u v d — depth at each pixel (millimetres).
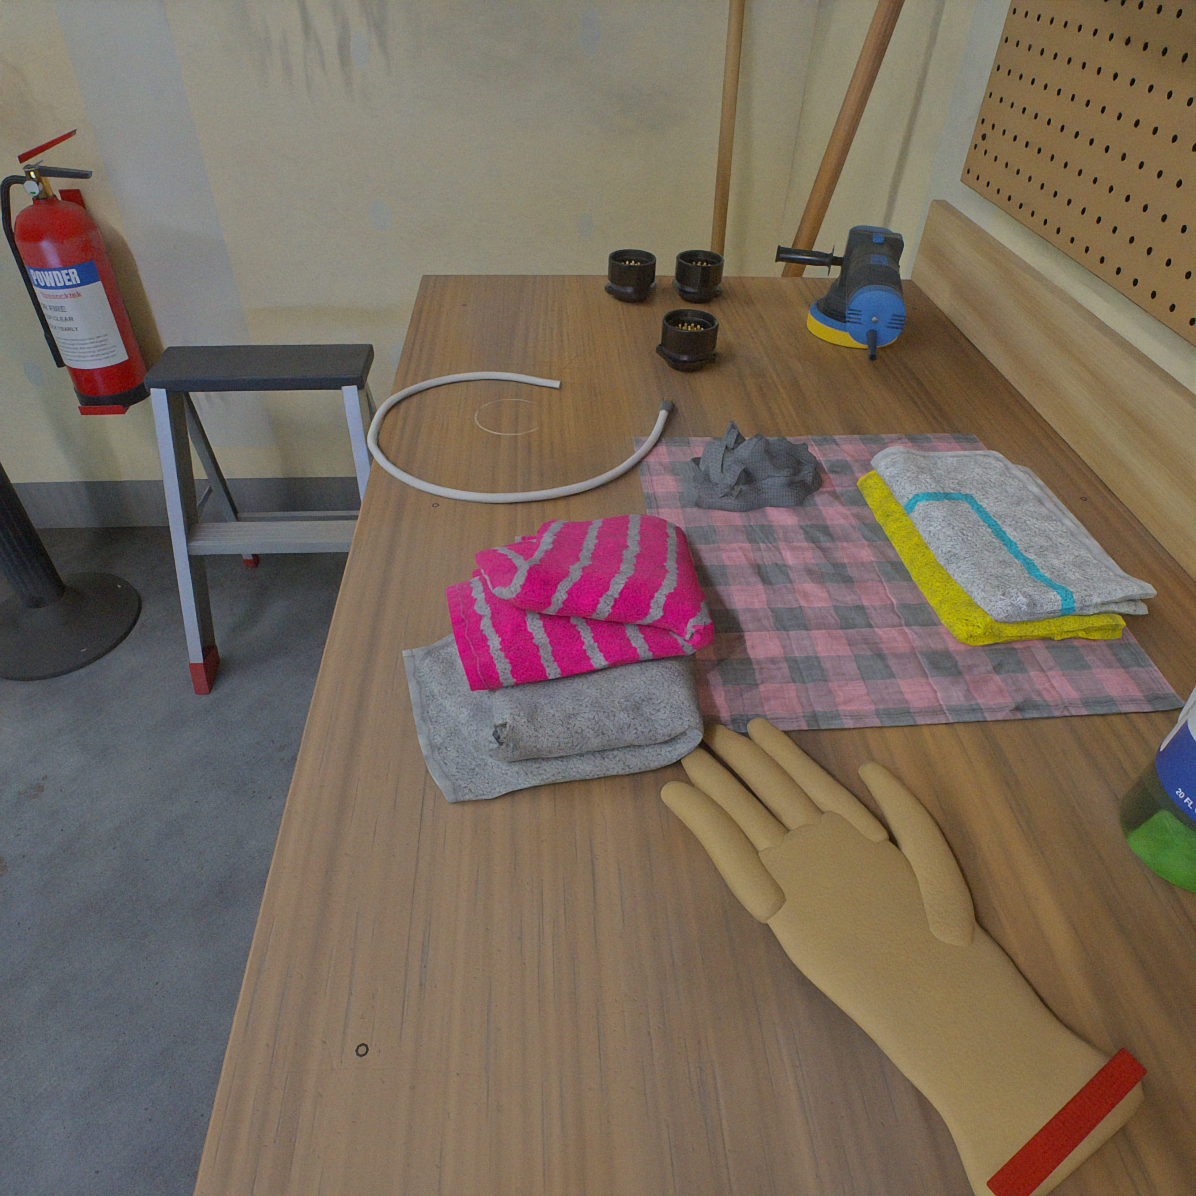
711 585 570
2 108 1399
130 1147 1035
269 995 355
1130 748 473
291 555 1963
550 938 380
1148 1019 356
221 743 1536
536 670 447
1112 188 659
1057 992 365
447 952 373
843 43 1278
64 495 1955
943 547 565
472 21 1368
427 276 997
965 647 530
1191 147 570
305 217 1567
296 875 399
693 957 375
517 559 510
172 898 1300
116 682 1642
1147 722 488
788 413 763
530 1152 314
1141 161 621
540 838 419
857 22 1219
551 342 863
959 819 434
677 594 463
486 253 1637
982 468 636
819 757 463
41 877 1316
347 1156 310
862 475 682
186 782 1468
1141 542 627
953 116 949
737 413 759
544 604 454
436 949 374
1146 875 410
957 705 492
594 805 435
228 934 1259
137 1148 1034
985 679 509
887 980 351
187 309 1671
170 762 1499
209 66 1384
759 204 1604
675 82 1450
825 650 525
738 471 624
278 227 1576
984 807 440
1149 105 608
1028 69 761
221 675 1666
